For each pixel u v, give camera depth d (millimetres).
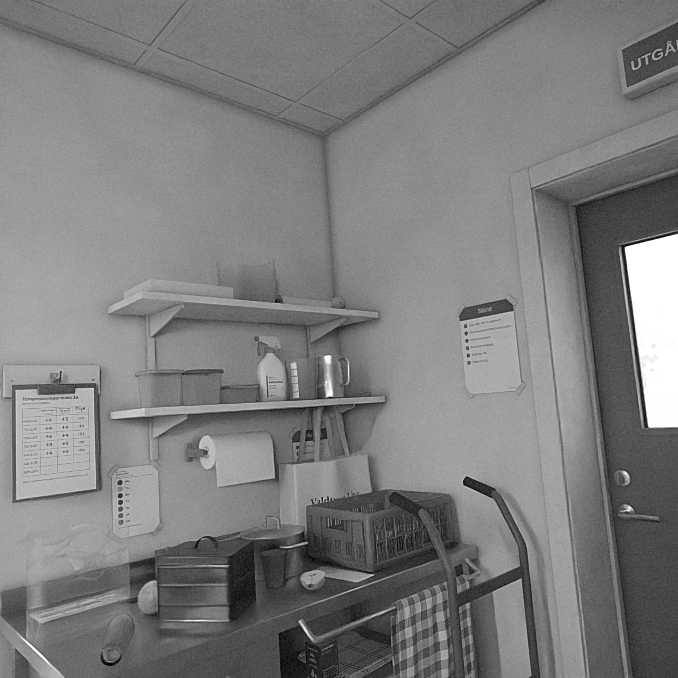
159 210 1985
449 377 2017
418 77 2153
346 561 1742
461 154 2005
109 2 1670
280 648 2073
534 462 1767
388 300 2247
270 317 2076
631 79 1532
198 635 1279
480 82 1954
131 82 1979
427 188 2115
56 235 1746
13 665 1485
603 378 1862
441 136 2073
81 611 1494
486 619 1879
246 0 1700
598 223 1888
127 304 1689
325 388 2122
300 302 2194
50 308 1707
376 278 2300
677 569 1686
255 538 1676
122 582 1723
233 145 2231
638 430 1774
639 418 1772
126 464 1794
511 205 1852
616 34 1617
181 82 2087
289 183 2397
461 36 1935
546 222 1814
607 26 1637
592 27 1669
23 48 1755
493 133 1910
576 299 1882
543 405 1735
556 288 1799
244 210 2225
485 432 1901
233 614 1357
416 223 2150
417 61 2059
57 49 1824
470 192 1972
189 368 1981
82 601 1573
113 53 1900
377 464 2267
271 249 2287
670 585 1699
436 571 1760
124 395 1819
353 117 2416
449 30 1900
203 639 1254
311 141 2514
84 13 1707
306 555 1929
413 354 2144
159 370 1655
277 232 2319
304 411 2172
